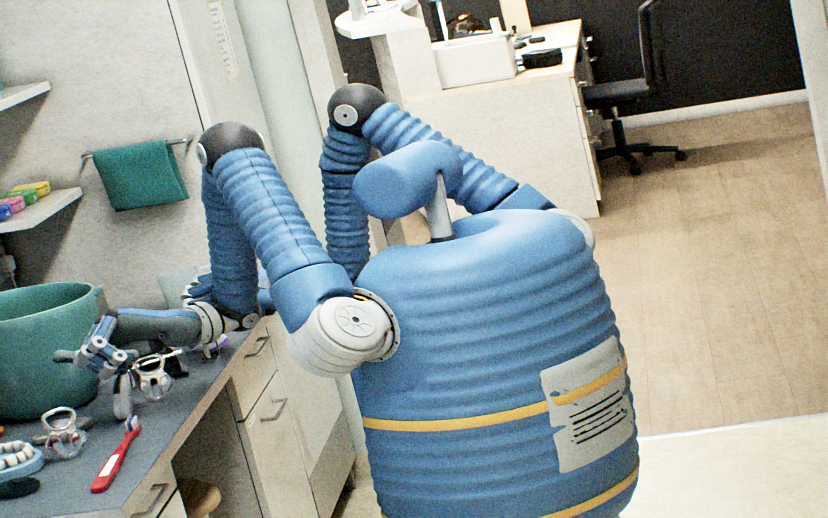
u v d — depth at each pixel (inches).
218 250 128.16
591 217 312.61
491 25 389.21
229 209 125.38
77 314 133.70
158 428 127.09
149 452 121.67
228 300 130.56
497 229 119.46
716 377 209.72
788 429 187.65
